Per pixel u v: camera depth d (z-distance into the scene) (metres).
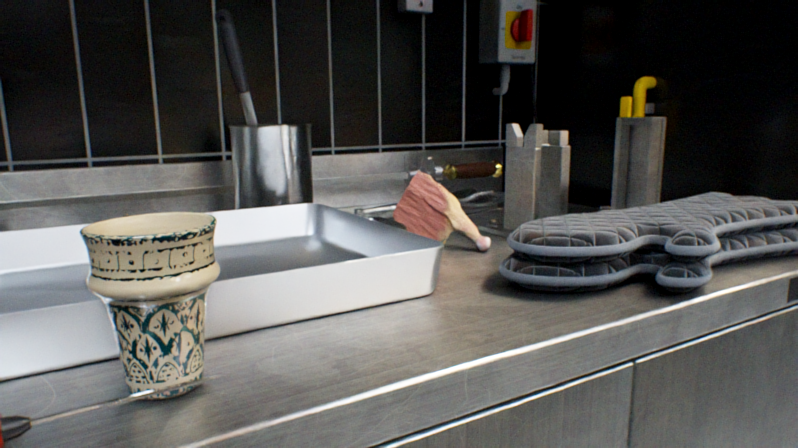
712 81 0.961
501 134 1.287
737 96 0.929
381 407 0.373
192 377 0.367
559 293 0.562
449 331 0.468
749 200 0.745
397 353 0.426
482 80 1.236
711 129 0.971
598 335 0.474
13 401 0.361
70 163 0.871
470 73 1.217
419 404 0.389
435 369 0.399
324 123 1.068
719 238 0.659
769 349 0.631
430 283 0.552
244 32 0.968
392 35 1.109
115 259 0.326
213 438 0.320
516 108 1.296
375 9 1.082
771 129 0.890
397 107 1.141
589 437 0.493
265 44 0.989
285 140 0.822
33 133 0.841
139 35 0.889
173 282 0.334
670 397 0.547
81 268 0.667
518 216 0.811
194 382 0.361
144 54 0.897
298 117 1.041
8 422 0.307
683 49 0.999
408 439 0.394
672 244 0.548
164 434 0.322
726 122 0.949
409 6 1.073
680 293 0.558
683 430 0.568
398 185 1.144
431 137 1.193
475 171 1.164
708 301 0.549
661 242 0.584
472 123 1.241
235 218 0.771
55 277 0.631
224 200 0.974
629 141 0.945
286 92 1.022
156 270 0.330
